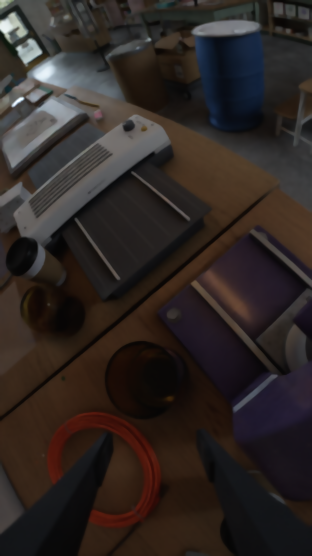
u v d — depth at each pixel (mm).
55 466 267
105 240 368
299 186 1278
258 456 91
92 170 386
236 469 60
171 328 294
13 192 454
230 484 53
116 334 327
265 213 329
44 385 330
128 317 331
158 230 346
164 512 218
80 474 60
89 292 388
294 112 1211
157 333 311
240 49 987
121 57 1398
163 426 264
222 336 273
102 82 2667
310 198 1230
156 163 430
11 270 316
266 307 270
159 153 414
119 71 1537
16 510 245
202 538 191
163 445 255
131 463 255
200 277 308
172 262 365
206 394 266
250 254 299
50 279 373
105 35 3340
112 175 393
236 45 967
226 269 301
